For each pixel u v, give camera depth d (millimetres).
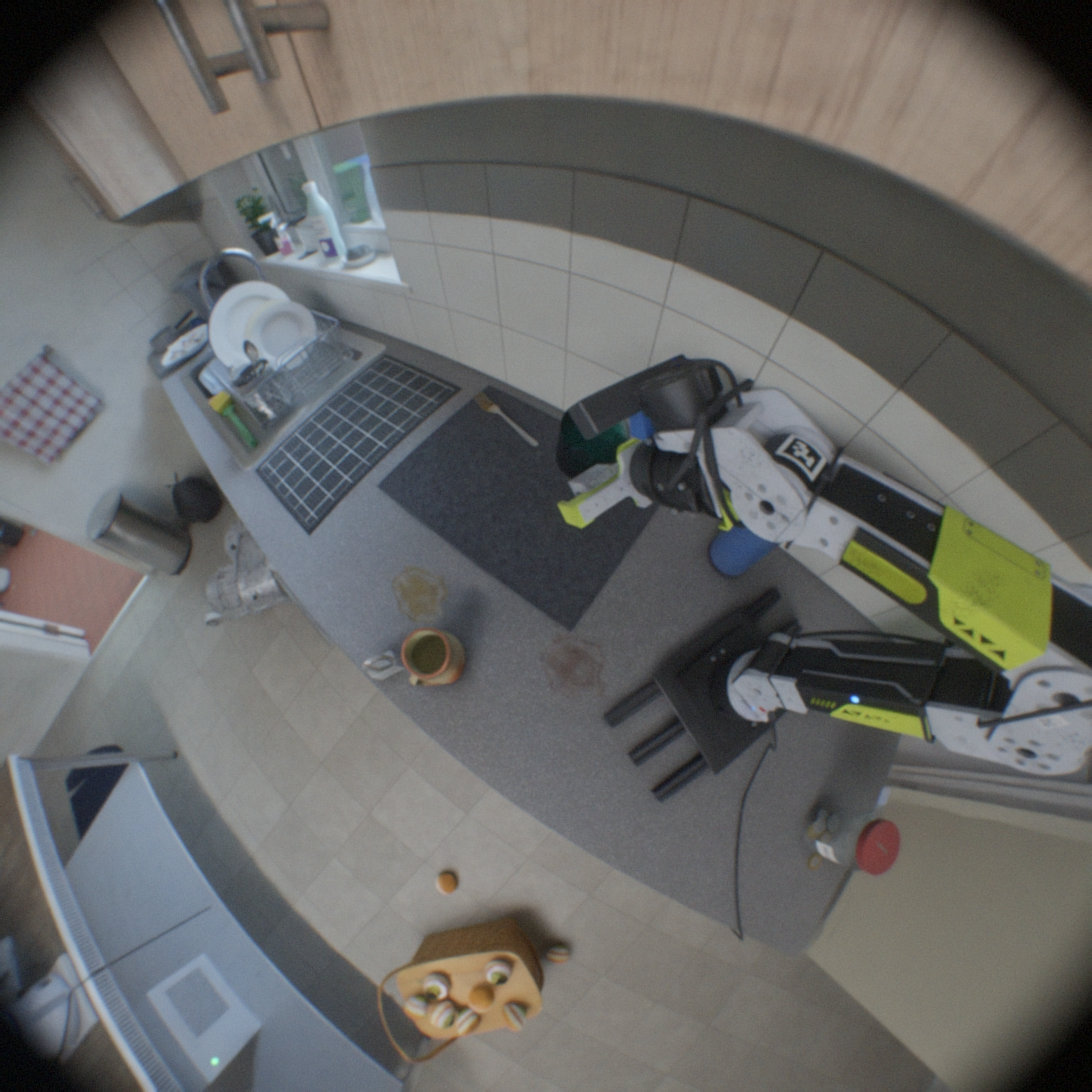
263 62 55
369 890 1014
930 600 127
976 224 117
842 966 591
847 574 511
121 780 883
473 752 473
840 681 243
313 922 923
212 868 957
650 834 423
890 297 203
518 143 278
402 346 813
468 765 465
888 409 284
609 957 919
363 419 708
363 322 855
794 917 344
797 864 382
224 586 1242
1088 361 111
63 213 454
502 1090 645
